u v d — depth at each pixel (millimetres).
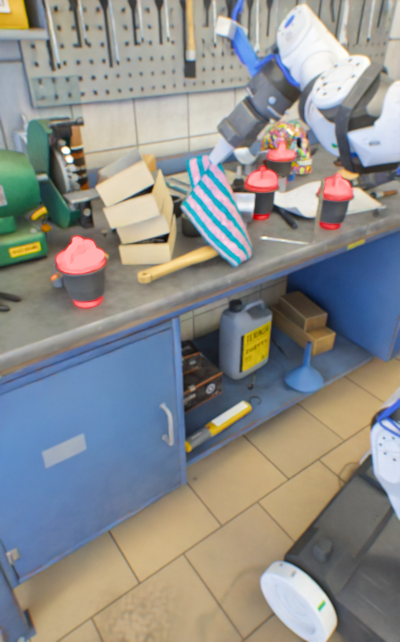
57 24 1173
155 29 1320
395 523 1266
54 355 793
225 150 901
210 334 1913
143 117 1440
